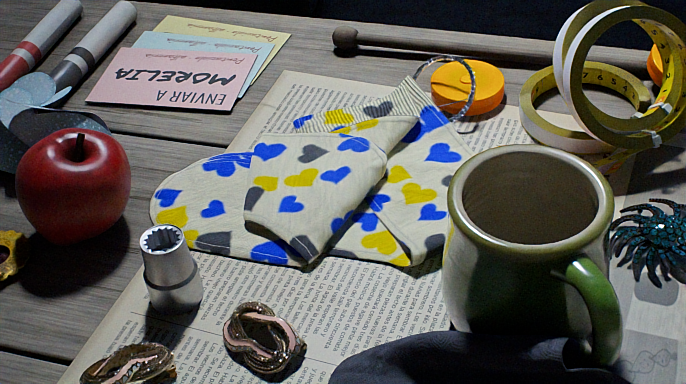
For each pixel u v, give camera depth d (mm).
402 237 572
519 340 452
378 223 588
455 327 505
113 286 568
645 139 588
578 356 451
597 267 438
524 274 448
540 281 450
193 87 708
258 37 756
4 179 651
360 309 540
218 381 510
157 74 724
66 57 725
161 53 746
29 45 743
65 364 533
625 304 528
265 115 681
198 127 677
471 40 733
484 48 703
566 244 440
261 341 529
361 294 549
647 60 668
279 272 566
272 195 600
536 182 505
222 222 595
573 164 483
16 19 810
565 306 461
